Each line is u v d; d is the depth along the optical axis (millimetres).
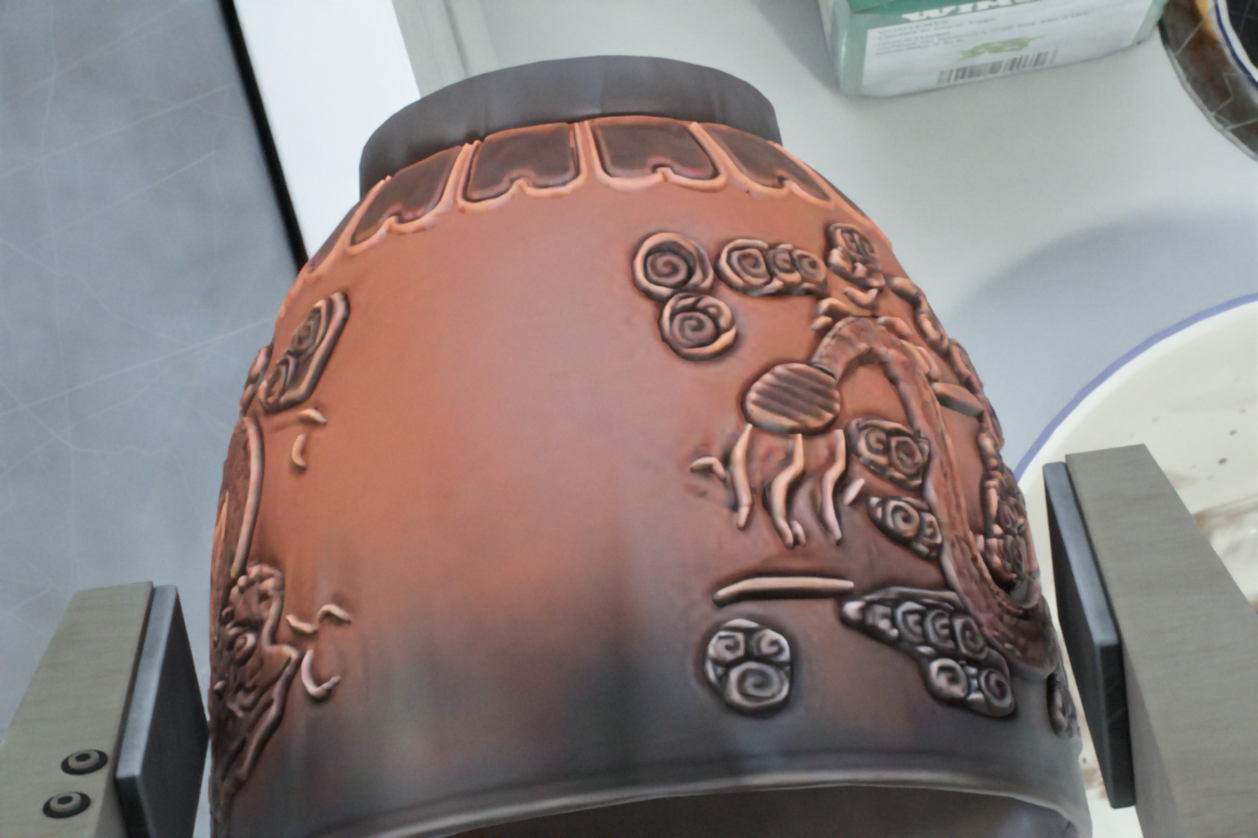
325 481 286
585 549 274
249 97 516
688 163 296
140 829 266
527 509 276
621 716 268
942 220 726
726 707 268
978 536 289
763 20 733
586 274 285
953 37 679
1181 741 245
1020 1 659
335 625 280
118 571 499
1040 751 284
